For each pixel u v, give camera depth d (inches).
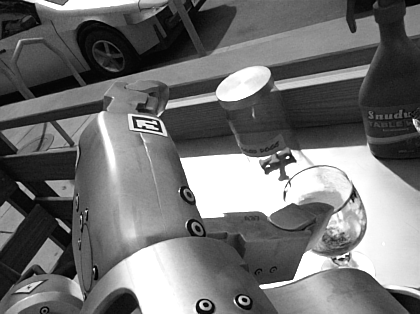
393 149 20.58
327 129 25.51
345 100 23.82
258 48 31.09
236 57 31.64
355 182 21.15
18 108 49.25
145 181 5.10
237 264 4.32
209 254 4.21
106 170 5.13
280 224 6.48
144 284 3.79
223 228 5.98
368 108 19.49
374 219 18.90
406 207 18.63
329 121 25.48
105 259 4.66
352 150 23.07
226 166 27.26
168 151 5.74
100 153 5.43
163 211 4.91
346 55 25.22
